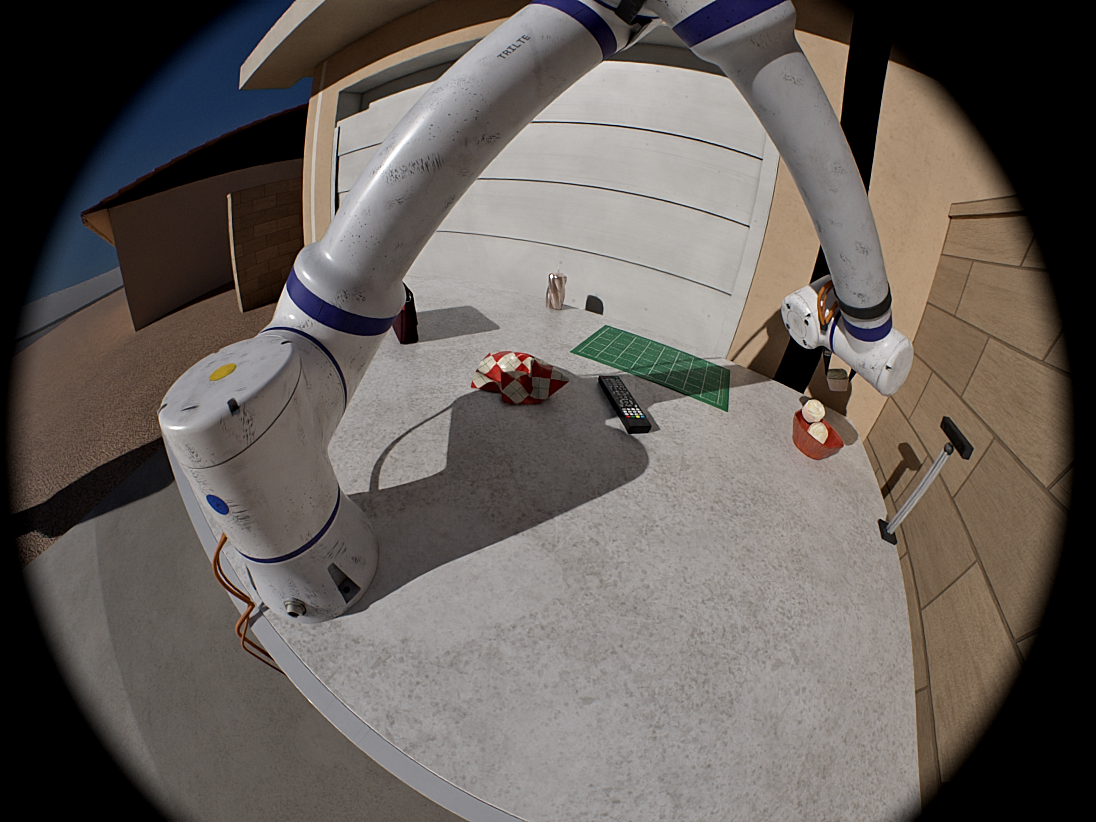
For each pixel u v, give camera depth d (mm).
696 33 115
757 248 898
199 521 377
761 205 806
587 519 510
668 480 593
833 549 480
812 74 101
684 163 866
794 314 451
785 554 474
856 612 368
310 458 276
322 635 314
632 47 710
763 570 450
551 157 1057
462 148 250
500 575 423
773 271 909
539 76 205
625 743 263
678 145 834
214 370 215
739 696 297
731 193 850
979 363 330
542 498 533
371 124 1217
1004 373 242
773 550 481
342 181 1528
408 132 228
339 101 1164
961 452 294
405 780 206
